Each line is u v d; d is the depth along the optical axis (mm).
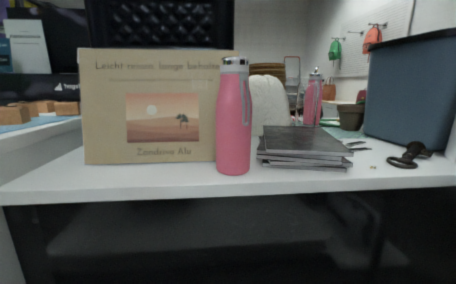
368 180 405
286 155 444
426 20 2266
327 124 890
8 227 373
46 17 914
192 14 580
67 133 562
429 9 2230
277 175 415
